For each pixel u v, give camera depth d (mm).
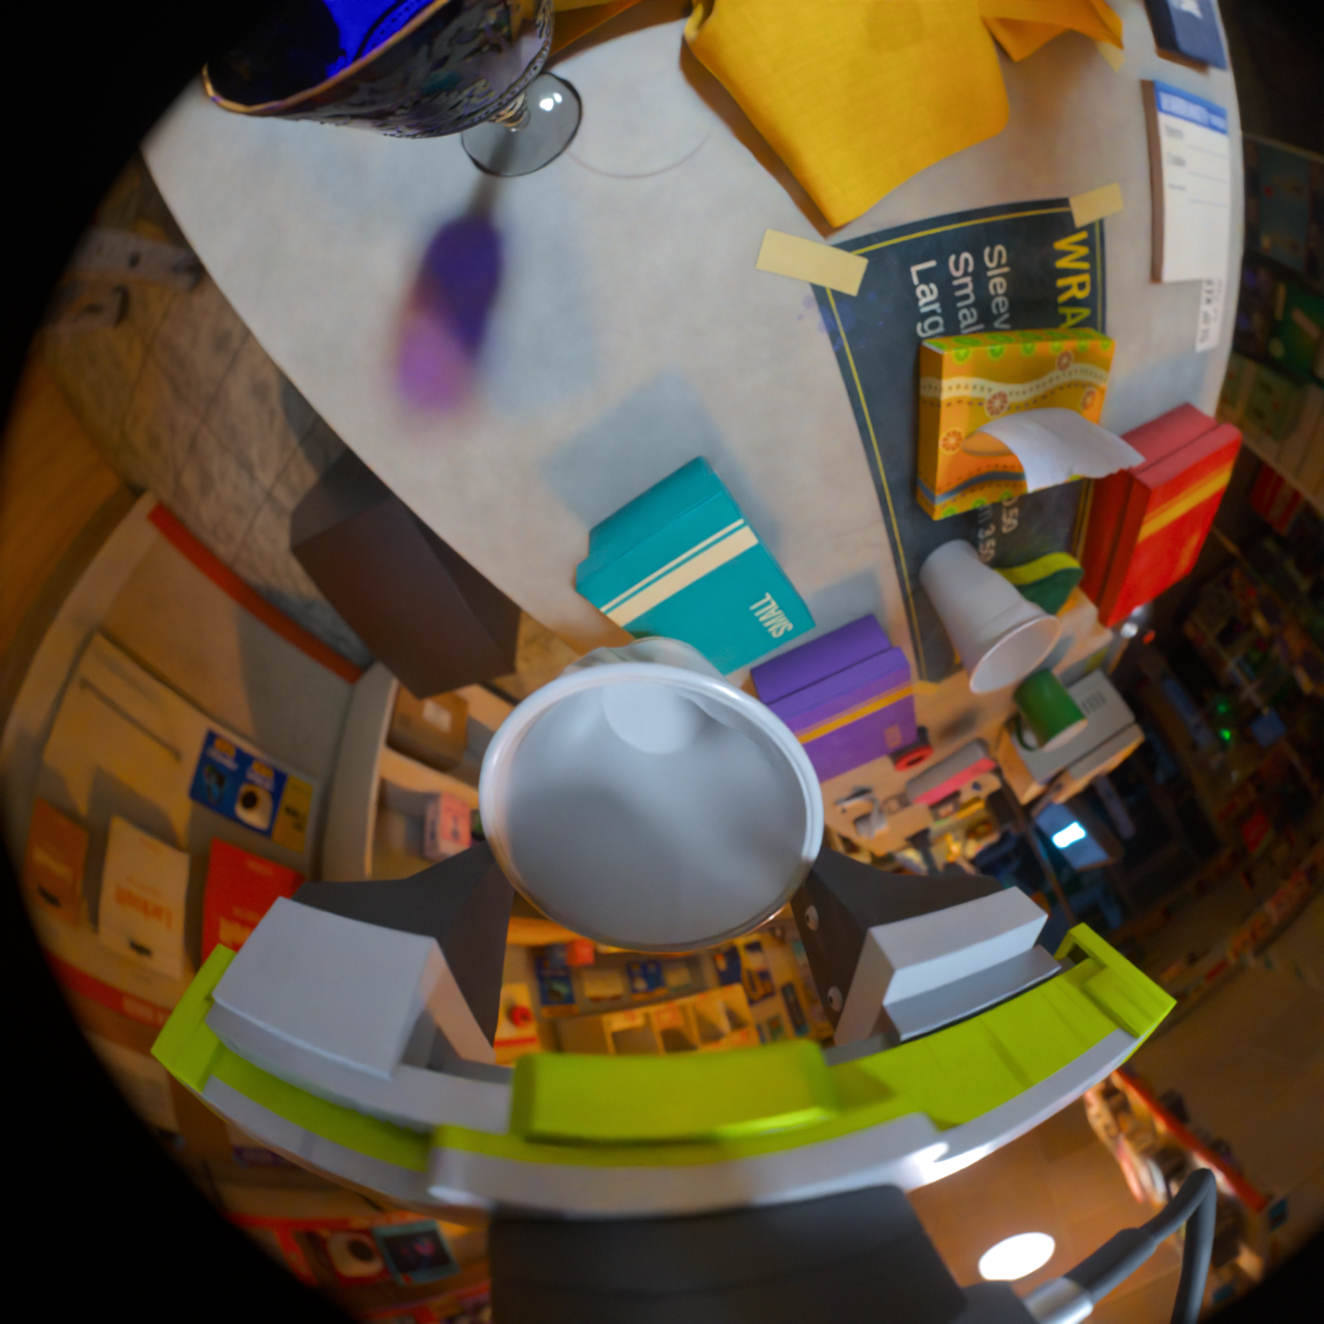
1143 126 92
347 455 689
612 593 205
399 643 672
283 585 875
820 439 232
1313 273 319
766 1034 2436
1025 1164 1012
